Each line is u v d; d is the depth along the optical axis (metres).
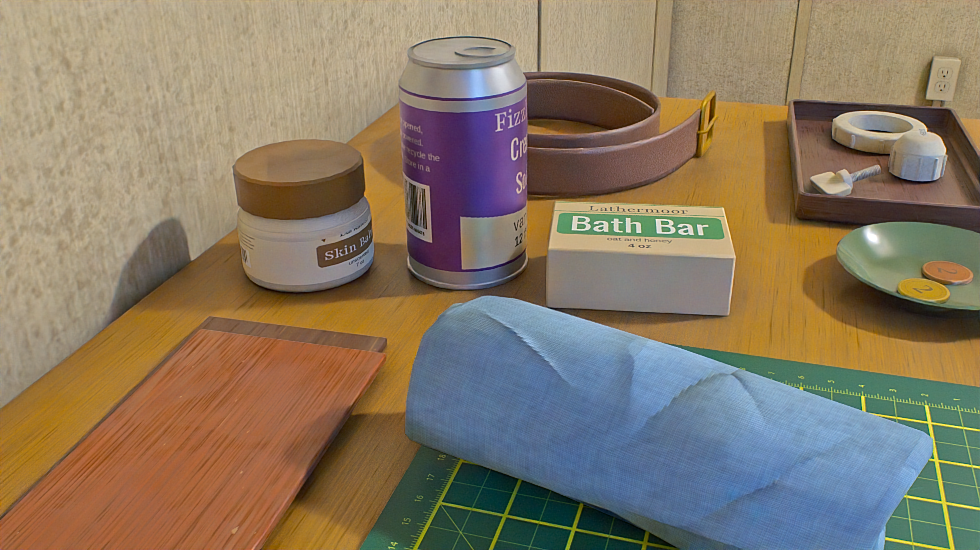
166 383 0.411
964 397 0.404
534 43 1.275
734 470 0.293
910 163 0.616
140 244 0.512
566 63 1.482
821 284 0.502
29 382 0.444
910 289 0.483
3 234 0.418
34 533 0.328
